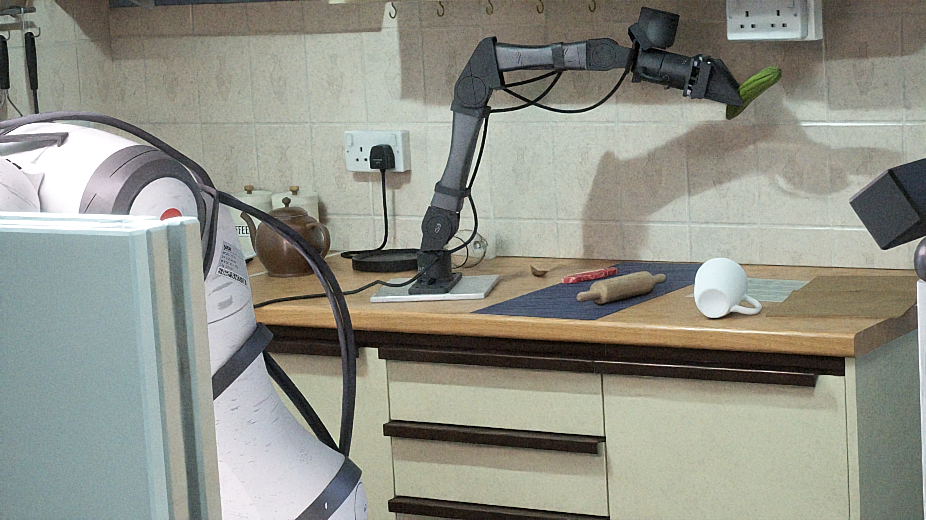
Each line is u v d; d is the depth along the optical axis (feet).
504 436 13.414
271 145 16.527
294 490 6.304
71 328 1.830
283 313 14.151
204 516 1.867
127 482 1.823
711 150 14.652
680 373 12.722
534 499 13.473
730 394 12.672
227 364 6.181
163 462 1.820
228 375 6.180
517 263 15.282
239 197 16.260
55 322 1.839
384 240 15.982
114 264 1.794
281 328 14.361
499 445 13.444
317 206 16.190
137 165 5.690
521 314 13.320
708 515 12.866
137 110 17.146
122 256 1.789
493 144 15.520
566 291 14.027
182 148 16.972
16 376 1.873
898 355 12.753
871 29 13.946
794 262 14.463
